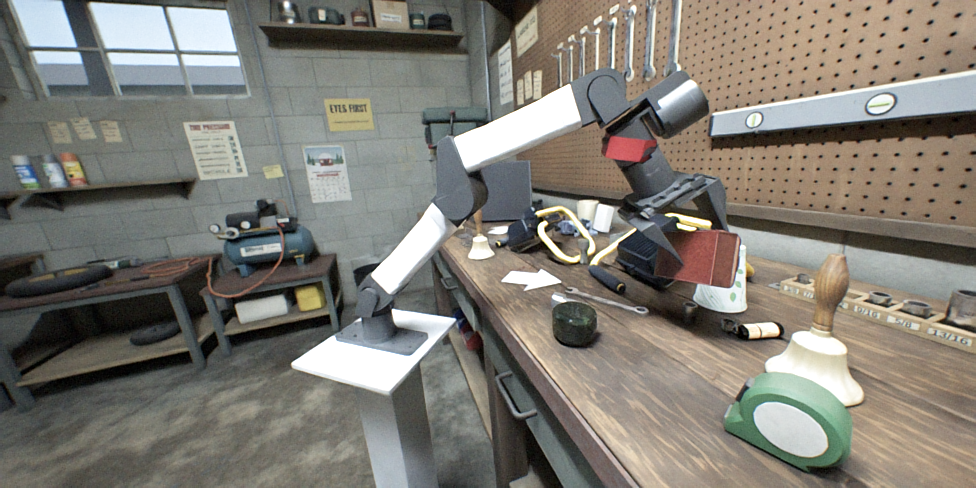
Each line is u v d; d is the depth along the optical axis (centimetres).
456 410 152.0
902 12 51.1
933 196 51.0
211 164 226.2
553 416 47.1
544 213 86.7
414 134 267.8
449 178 46.8
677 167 94.2
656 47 94.8
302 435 144.4
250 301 219.3
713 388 37.3
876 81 54.9
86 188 195.1
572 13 129.1
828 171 62.5
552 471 100.7
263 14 217.8
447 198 47.8
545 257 89.8
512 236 94.7
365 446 136.1
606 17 111.9
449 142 45.4
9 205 197.5
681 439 31.2
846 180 60.3
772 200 72.3
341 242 267.5
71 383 197.1
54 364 187.1
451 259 97.9
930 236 51.3
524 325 54.4
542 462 103.9
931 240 51.3
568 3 130.6
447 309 201.9
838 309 51.2
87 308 217.1
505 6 175.5
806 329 47.2
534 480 98.3
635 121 40.2
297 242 224.4
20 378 173.4
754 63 71.6
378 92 251.8
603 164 125.2
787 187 69.3
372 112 253.5
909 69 51.3
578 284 69.7
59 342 214.0
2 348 167.8
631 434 32.2
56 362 189.1
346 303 280.1
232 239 214.7
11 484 131.2
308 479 123.5
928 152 50.8
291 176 244.6
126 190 214.3
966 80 45.2
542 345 48.3
